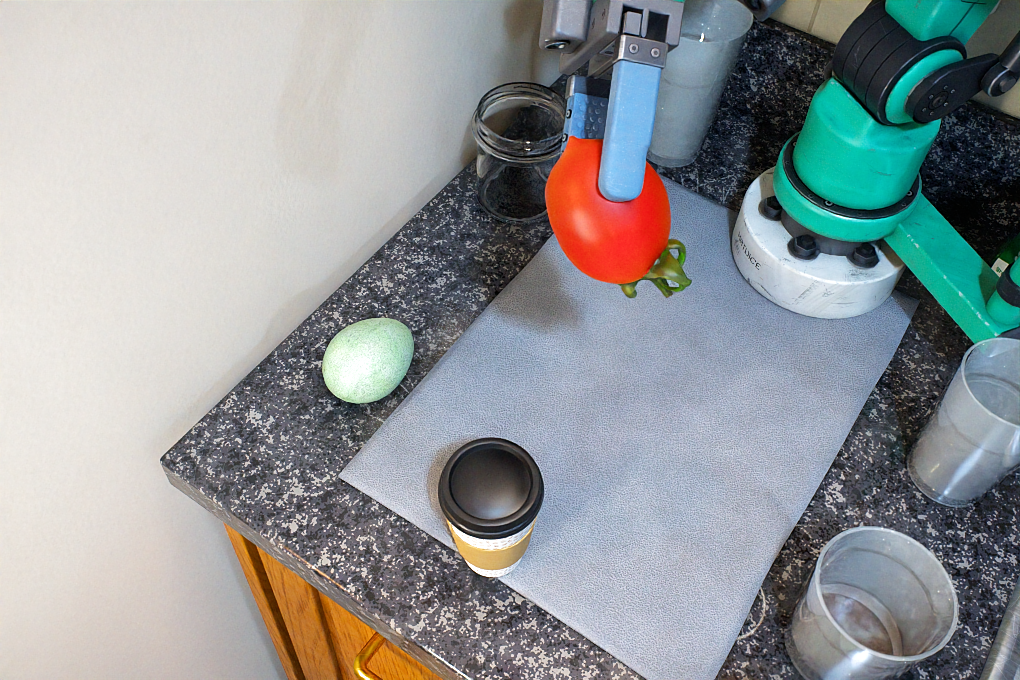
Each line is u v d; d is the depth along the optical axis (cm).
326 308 80.8
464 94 89.6
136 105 56.7
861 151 70.8
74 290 59.6
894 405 77.2
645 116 42.6
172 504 81.1
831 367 78.7
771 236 80.7
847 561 69.1
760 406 76.4
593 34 44.2
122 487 73.9
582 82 49.6
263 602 94.1
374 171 82.7
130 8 52.9
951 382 78.7
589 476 72.1
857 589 67.8
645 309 81.8
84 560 74.3
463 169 91.3
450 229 86.6
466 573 67.4
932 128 71.7
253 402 75.0
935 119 68.9
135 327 66.2
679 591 66.9
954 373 79.3
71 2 49.6
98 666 83.6
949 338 81.4
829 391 77.2
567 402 75.8
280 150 70.3
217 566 93.4
